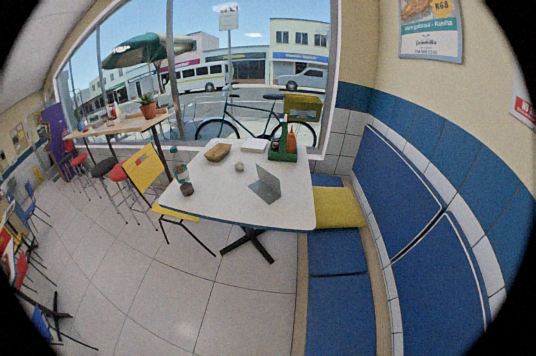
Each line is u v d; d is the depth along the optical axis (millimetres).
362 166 995
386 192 678
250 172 804
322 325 396
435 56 255
